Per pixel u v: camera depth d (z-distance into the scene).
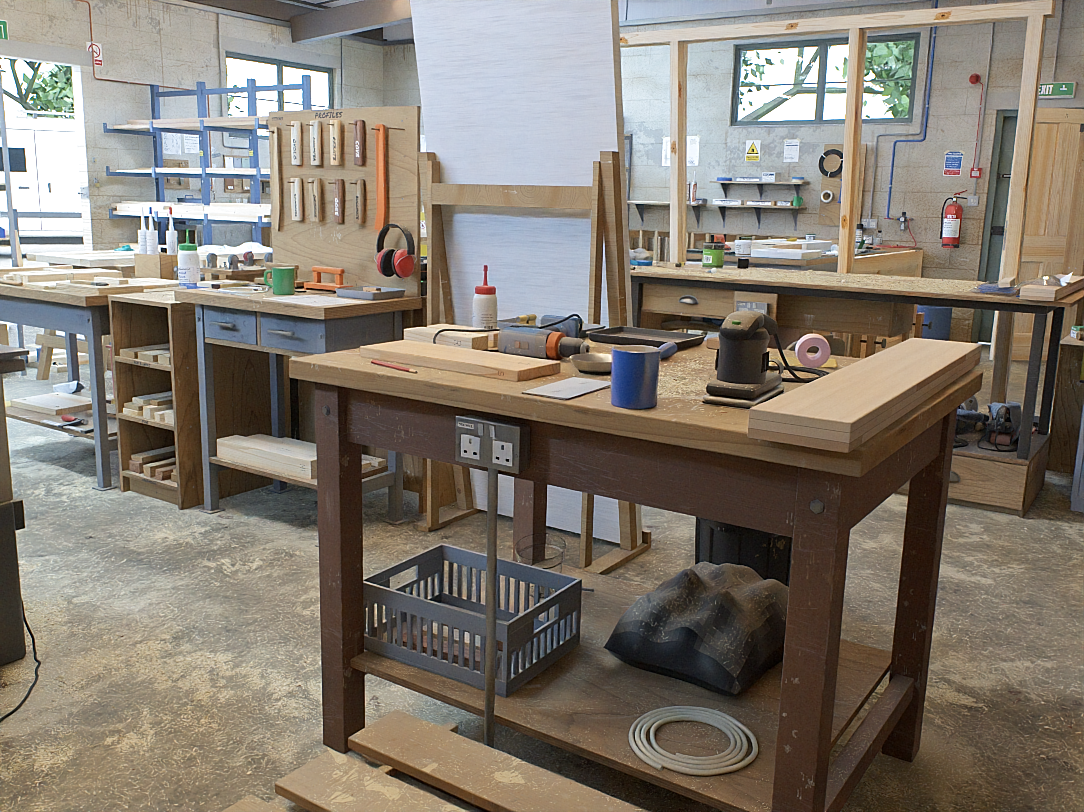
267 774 2.106
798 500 1.499
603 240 3.143
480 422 1.835
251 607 2.945
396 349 2.050
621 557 3.376
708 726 1.921
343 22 10.543
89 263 5.792
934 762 2.216
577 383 1.824
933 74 8.825
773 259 6.550
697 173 10.228
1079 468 4.054
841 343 2.806
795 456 1.452
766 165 9.806
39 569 3.193
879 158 9.195
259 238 9.212
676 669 2.082
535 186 3.145
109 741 2.214
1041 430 4.389
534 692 2.035
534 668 2.092
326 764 1.654
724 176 10.069
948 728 2.362
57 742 2.205
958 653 2.760
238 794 2.034
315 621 2.860
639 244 10.203
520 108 3.156
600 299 3.120
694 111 10.141
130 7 9.479
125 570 3.203
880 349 7.174
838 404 1.492
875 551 3.556
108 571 3.191
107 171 9.420
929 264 9.093
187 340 3.733
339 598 2.116
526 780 1.623
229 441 3.713
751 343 1.658
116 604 2.941
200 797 2.021
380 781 1.610
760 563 2.891
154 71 9.776
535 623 2.307
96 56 9.260
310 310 3.241
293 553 3.391
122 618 2.847
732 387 1.660
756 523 1.567
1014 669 2.673
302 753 2.188
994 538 3.729
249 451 3.647
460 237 3.465
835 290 4.263
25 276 4.220
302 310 3.262
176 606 2.938
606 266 3.116
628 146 10.623
